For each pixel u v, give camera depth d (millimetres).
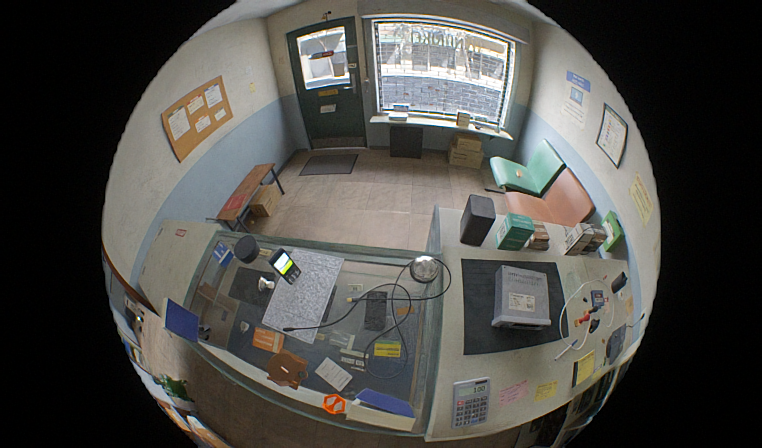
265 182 2339
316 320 508
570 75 601
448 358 433
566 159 1196
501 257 598
